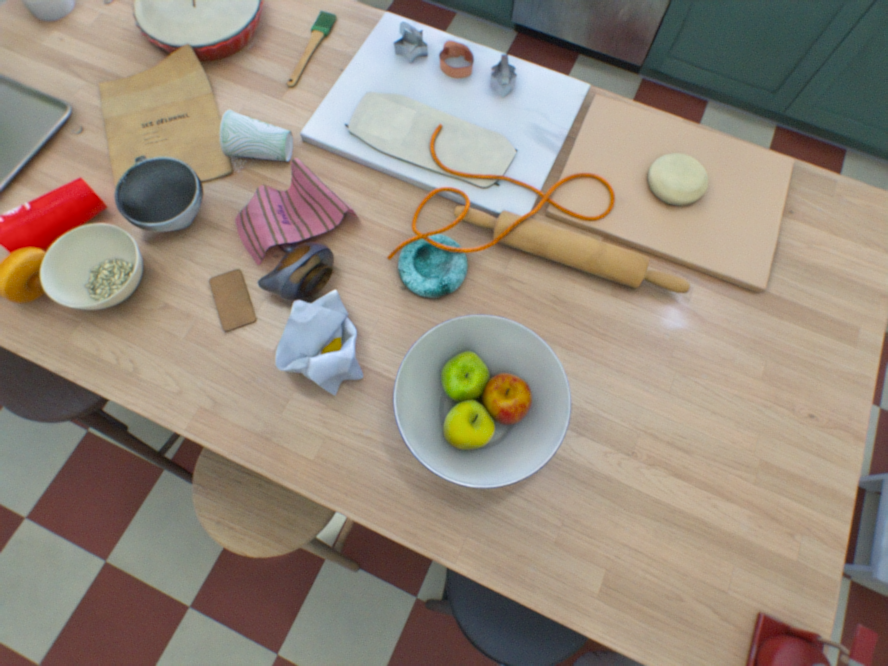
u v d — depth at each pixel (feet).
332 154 3.147
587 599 2.337
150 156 3.095
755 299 2.874
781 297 2.882
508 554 2.394
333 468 2.510
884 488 5.028
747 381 2.709
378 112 3.153
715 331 2.802
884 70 5.867
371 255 2.915
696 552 2.415
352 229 2.970
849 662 1.893
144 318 2.754
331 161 3.129
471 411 2.394
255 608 4.974
